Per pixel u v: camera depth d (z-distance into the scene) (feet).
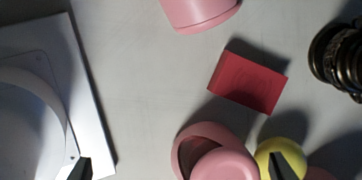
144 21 1.581
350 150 1.912
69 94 1.531
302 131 1.837
